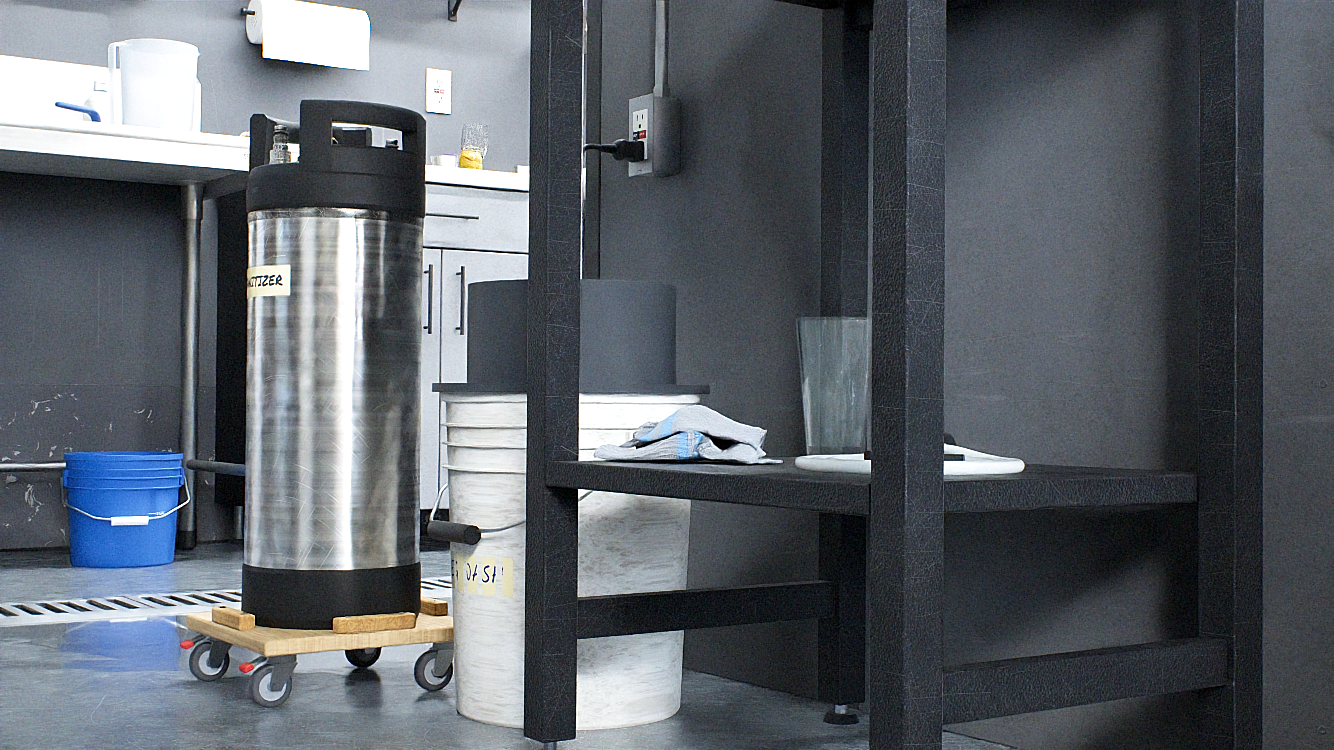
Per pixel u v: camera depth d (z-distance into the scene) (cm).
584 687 181.2
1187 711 155.9
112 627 258.5
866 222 187.8
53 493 387.2
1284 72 148.4
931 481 122.4
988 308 178.0
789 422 205.8
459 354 390.5
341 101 199.7
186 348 389.4
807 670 202.1
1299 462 146.5
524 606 181.4
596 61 244.4
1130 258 162.3
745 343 213.5
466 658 186.8
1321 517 144.6
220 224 408.4
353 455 199.5
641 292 186.0
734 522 214.8
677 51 227.3
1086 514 166.4
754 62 212.9
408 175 204.8
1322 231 145.0
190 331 389.6
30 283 385.1
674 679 189.5
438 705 195.3
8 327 382.2
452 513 189.6
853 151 186.8
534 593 165.1
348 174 199.4
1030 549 172.5
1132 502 141.1
